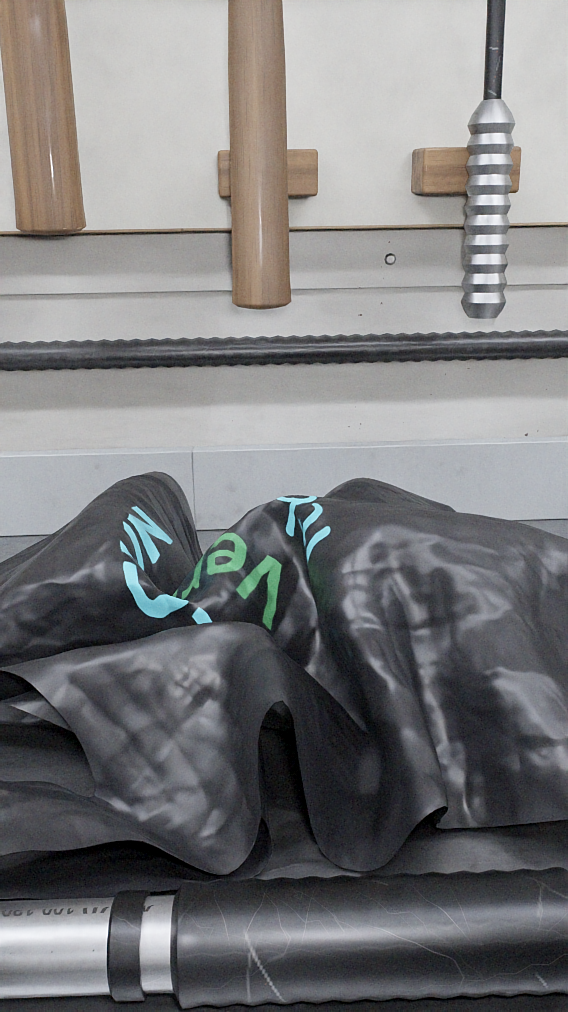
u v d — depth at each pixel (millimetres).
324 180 554
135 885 292
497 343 592
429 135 548
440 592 354
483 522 380
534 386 625
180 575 437
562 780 311
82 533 401
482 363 618
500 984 250
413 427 631
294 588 404
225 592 377
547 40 534
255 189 483
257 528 407
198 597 378
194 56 528
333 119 543
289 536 407
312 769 325
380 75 536
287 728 381
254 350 586
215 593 374
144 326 599
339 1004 262
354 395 621
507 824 323
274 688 301
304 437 629
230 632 349
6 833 275
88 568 385
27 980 251
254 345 586
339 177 553
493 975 248
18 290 585
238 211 488
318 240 584
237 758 327
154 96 534
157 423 621
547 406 631
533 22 531
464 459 606
